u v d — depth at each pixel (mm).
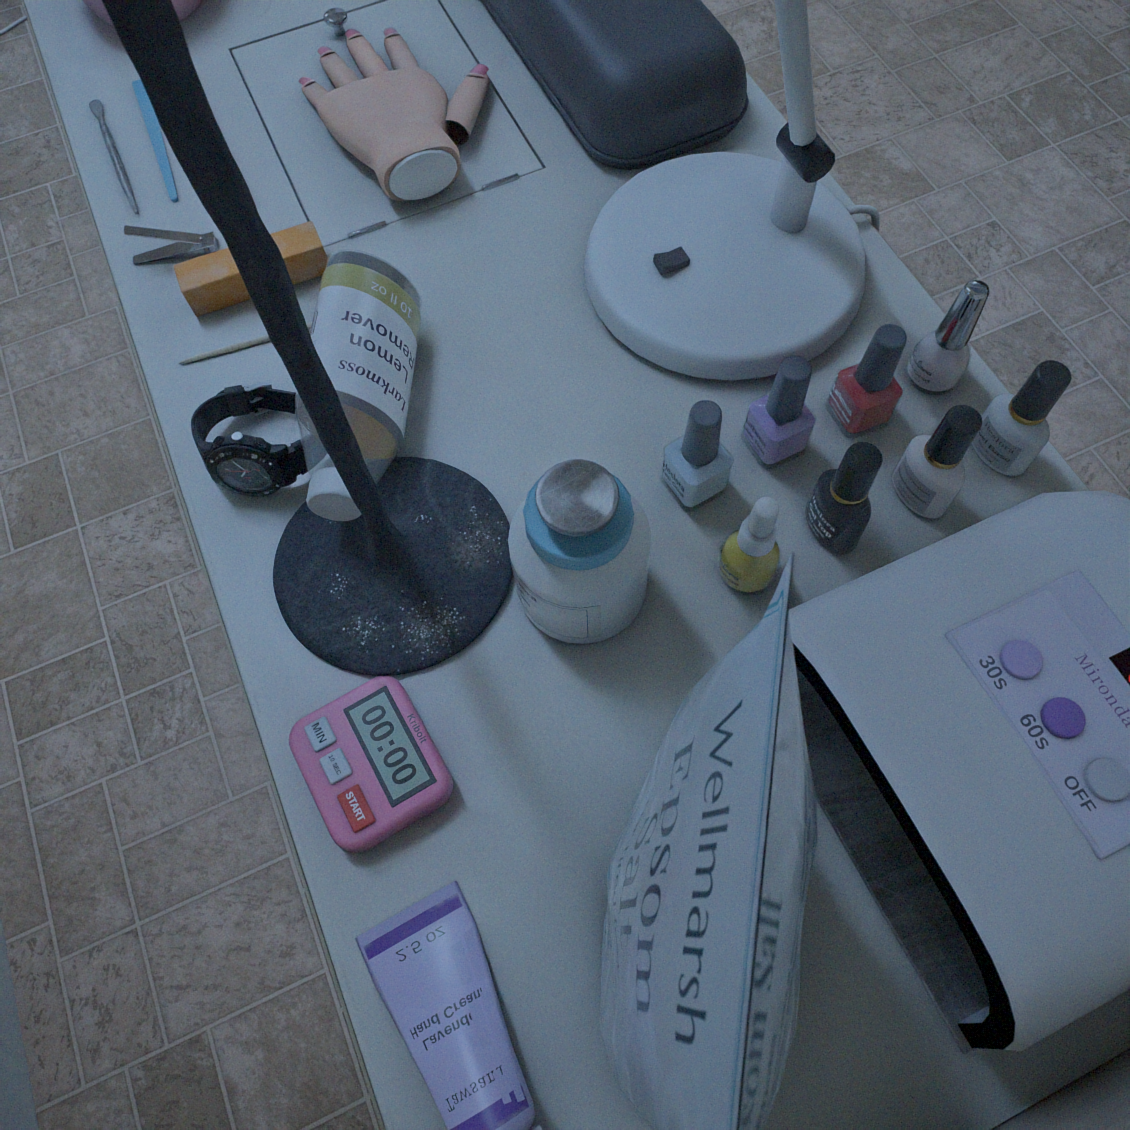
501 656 499
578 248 621
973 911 352
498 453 554
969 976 422
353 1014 426
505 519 527
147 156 671
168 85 245
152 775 1254
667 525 530
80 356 1564
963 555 426
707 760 275
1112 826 361
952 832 362
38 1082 1101
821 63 1818
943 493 499
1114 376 1483
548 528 430
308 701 491
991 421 518
